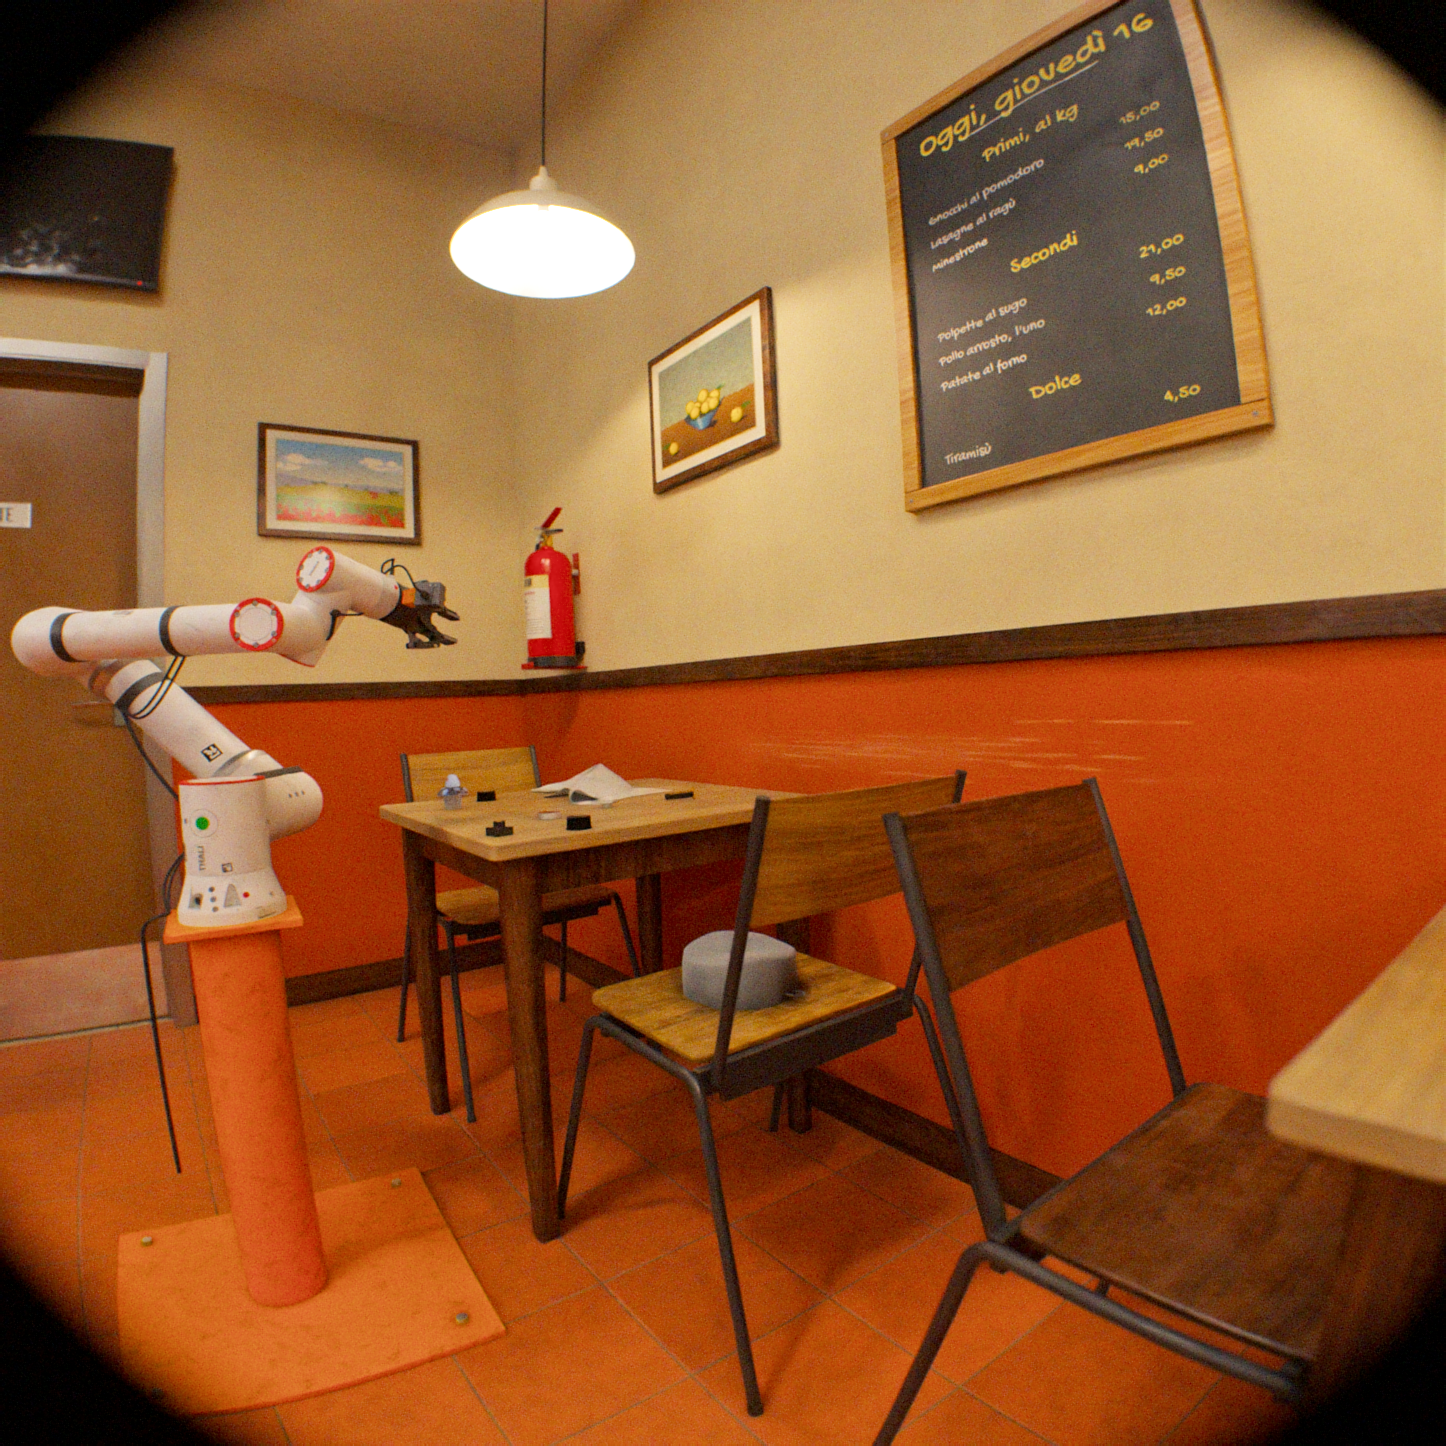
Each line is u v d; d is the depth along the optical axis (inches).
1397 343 34.30
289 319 96.25
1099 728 48.06
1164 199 41.98
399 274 104.47
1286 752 39.82
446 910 75.57
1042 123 47.35
